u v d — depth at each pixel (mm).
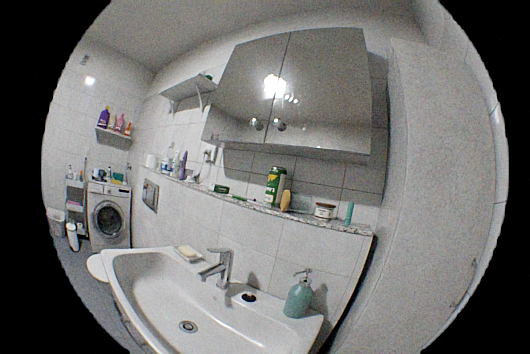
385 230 368
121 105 1532
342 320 420
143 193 963
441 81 234
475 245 135
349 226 476
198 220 700
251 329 368
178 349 197
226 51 1123
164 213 837
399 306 210
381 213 493
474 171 178
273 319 359
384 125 585
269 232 551
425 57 255
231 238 611
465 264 140
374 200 567
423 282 200
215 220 656
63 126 668
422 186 252
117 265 347
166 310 356
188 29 1122
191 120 1105
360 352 199
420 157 262
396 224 282
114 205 1217
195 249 688
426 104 260
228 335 345
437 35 317
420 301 185
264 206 626
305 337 281
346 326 313
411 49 276
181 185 788
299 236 507
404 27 541
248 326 376
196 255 644
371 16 647
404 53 288
